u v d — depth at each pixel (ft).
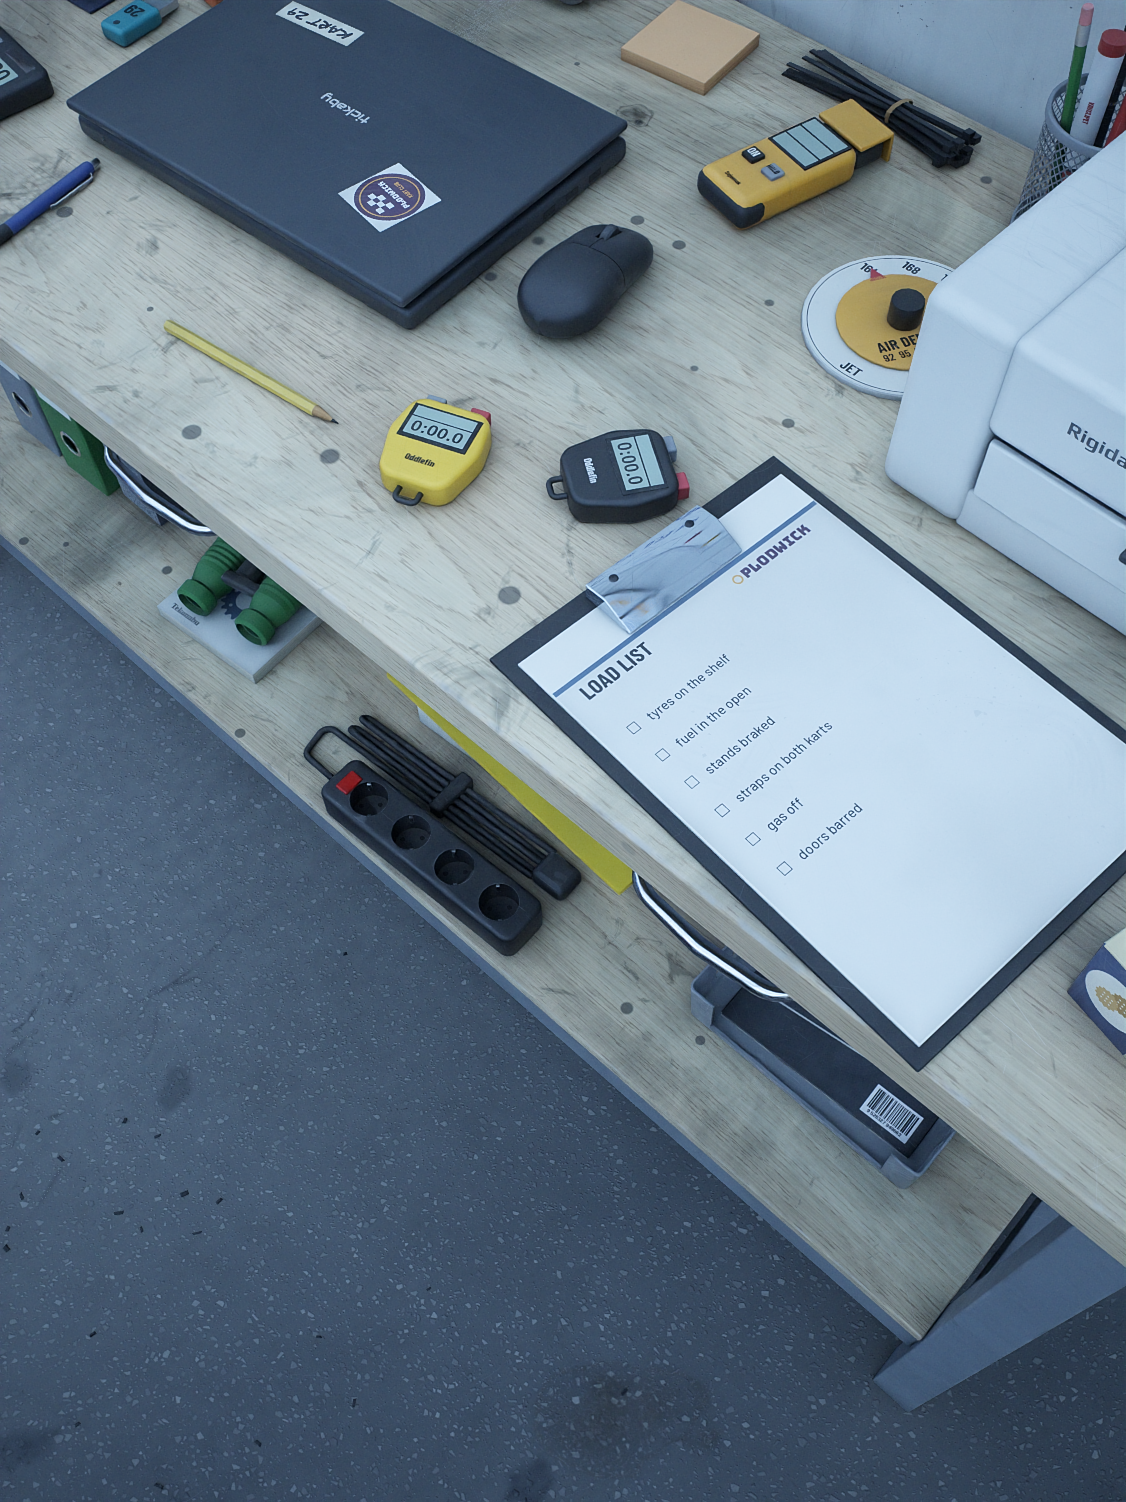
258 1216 4.896
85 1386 4.629
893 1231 4.060
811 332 3.041
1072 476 2.456
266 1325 4.716
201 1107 5.093
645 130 3.415
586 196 3.296
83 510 5.461
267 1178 4.962
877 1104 4.217
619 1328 4.697
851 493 2.832
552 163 3.193
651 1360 4.646
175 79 3.368
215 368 3.031
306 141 3.244
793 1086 4.265
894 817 2.441
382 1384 4.620
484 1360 4.653
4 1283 4.796
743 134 3.402
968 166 3.332
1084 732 2.522
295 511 2.828
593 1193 4.920
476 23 3.642
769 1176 4.144
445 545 2.779
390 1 3.696
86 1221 4.896
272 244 3.186
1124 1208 2.121
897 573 2.707
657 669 2.603
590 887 4.622
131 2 3.634
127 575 5.298
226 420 2.955
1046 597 2.695
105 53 3.599
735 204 3.172
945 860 2.398
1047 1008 2.281
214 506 2.844
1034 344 2.353
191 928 5.448
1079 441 2.394
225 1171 4.976
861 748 2.512
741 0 3.898
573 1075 5.134
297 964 5.367
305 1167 4.979
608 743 2.524
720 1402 4.579
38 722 5.932
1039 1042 2.253
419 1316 4.724
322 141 3.244
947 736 2.522
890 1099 4.224
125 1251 4.843
